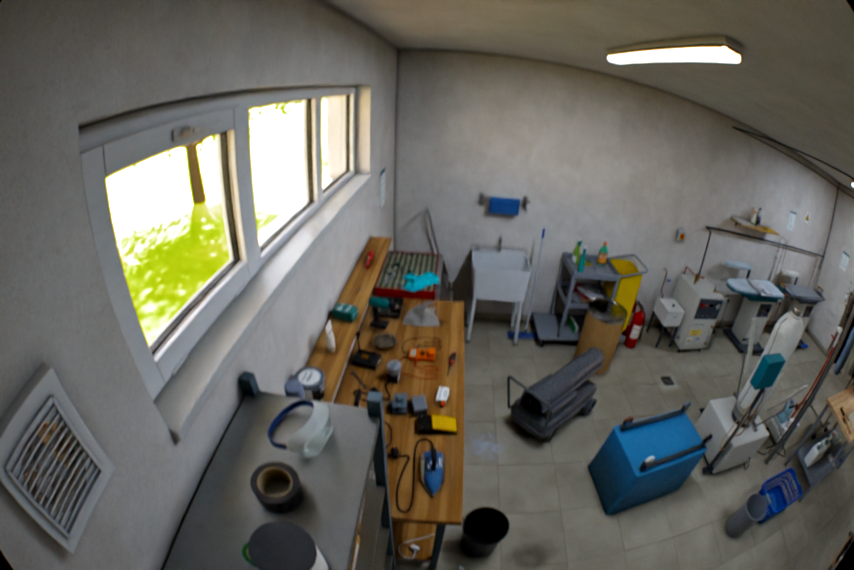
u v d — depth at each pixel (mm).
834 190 2822
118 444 435
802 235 3332
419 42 2638
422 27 1930
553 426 2667
